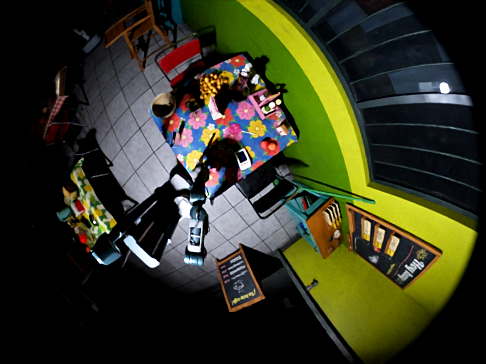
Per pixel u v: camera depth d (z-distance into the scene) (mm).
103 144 1054
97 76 668
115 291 1410
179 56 627
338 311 753
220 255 1861
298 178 1694
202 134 784
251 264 1860
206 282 1934
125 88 987
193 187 576
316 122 775
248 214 1819
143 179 1356
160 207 798
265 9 322
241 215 1796
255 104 783
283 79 737
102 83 774
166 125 707
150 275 1623
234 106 793
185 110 720
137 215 472
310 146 1020
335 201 1141
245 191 1250
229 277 1486
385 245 602
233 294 1259
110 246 199
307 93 662
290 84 723
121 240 985
